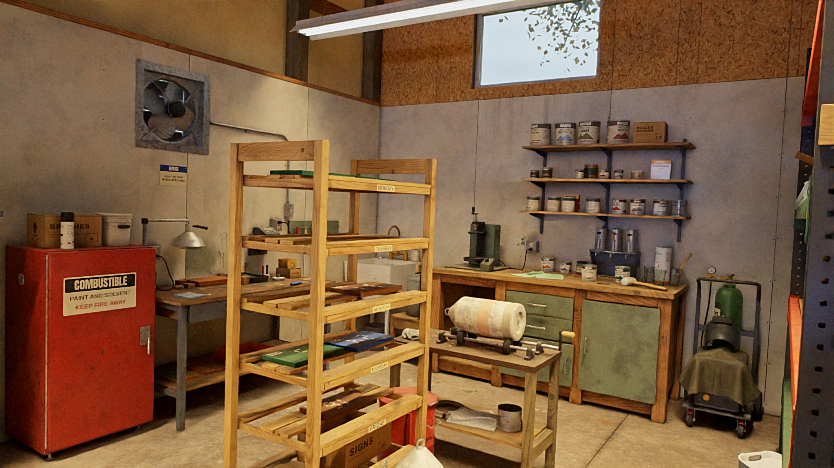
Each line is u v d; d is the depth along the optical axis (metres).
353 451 2.419
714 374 3.768
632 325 4.019
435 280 4.905
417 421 2.692
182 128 4.204
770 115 4.157
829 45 1.292
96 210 3.611
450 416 3.208
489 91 5.356
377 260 5.951
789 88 4.092
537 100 5.106
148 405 3.446
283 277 4.514
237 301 2.282
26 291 3.072
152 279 3.419
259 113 4.668
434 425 2.990
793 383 1.689
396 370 3.277
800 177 3.415
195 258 4.240
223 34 4.512
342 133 5.543
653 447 3.534
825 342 1.308
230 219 2.262
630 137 4.685
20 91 3.217
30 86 3.258
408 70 5.840
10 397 3.200
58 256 2.968
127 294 3.294
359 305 2.229
